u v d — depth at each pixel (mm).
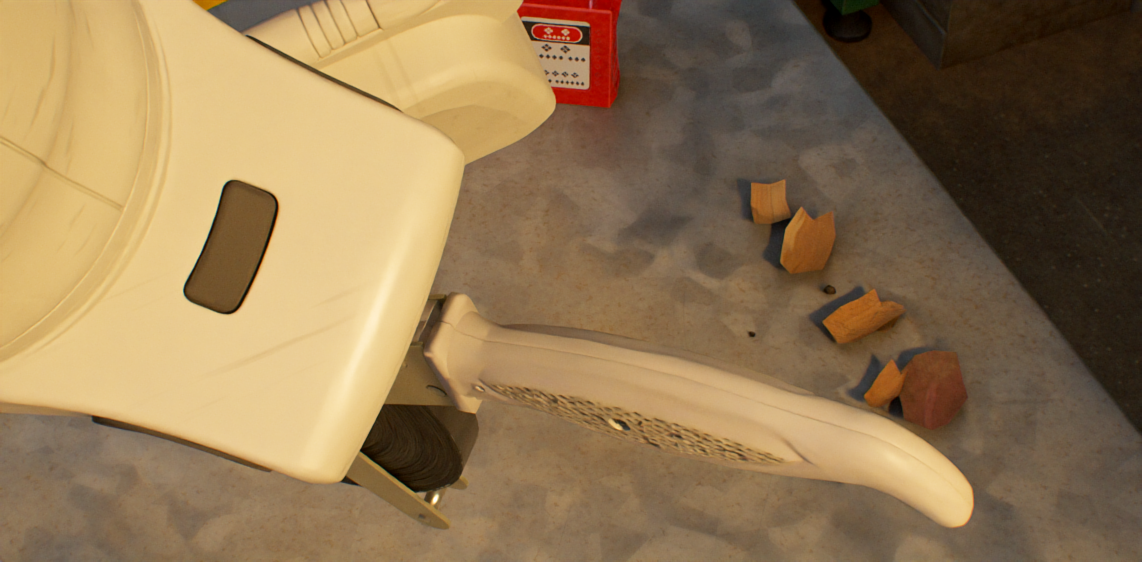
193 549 692
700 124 820
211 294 375
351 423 383
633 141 814
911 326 753
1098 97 2014
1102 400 731
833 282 767
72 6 342
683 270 771
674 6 864
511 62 455
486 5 446
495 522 699
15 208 320
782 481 709
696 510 702
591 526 697
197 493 706
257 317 378
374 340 382
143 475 711
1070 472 711
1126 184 1939
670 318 756
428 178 385
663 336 750
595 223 786
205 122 377
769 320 755
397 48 438
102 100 350
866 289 765
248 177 378
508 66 452
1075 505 702
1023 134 1981
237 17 442
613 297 762
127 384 374
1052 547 691
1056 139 1977
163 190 375
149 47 371
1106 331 1825
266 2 442
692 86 834
